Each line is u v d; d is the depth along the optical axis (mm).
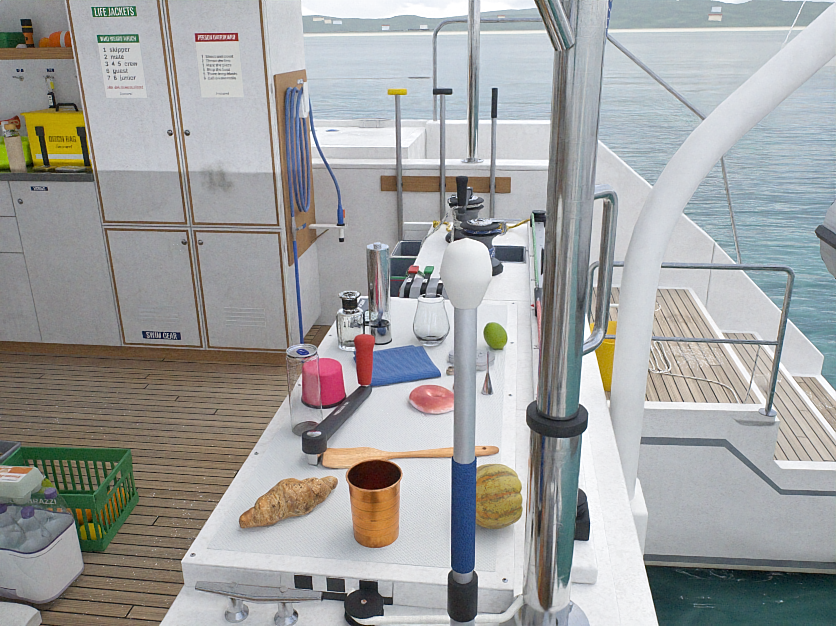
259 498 1086
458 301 697
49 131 3555
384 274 1646
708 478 3148
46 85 3764
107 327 3645
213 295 3505
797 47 1590
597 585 1019
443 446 1281
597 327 850
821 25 1570
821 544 3222
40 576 2039
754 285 4532
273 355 3610
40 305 3652
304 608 986
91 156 3340
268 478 1196
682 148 1711
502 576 975
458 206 2451
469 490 776
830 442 3376
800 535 3214
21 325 3708
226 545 1040
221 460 2807
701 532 3283
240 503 1133
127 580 2195
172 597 2126
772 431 3055
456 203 2620
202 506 2534
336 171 3775
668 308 4264
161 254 3466
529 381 1614
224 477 2699
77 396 3323
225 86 3147
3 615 1950
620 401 1929
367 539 1026
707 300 4622
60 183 3408
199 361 3661
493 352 1652
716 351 3688
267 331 3534
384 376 1515
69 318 3656
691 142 1693
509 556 1012
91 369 3591
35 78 3793
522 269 2371
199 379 3470
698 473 3143
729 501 3181
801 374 4658
